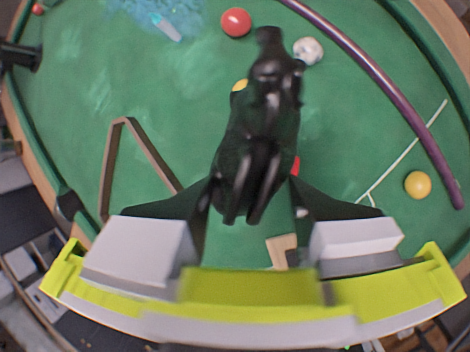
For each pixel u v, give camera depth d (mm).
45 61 351
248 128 105
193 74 298
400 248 300
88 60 325
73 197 466
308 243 77
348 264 60
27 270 988
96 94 341
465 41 142
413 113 222
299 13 233
